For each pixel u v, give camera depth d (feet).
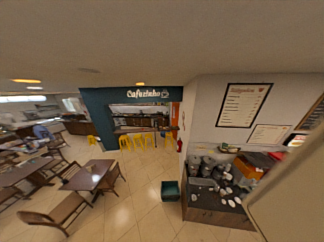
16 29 0.802
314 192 0.213
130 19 0.766
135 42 1.131
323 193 0.199
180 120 10.350
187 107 5.557
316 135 0.215
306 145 0.233
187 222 4.852
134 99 8.333
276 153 3.809
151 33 0.963
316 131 0.216
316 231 0.204
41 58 1.459
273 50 1.314
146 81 4.905
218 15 0.730
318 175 0.209
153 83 5.964
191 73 3.024
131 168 8.653
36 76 2.704
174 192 5.918
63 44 1.096
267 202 0.324
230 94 3.281
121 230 4.566
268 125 3.604
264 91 3.055
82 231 4.498
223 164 4.783
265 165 3.388
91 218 5.018
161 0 0.608
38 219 3.611
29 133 13.371
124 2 0.615
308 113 3.140
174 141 13.501
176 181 6.149
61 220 3.994
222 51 1.392
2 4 0.573
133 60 1.757
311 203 0.216
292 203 0.253
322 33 0.902
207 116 3.867
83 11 0.668
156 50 1.364
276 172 0.302
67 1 0.586
